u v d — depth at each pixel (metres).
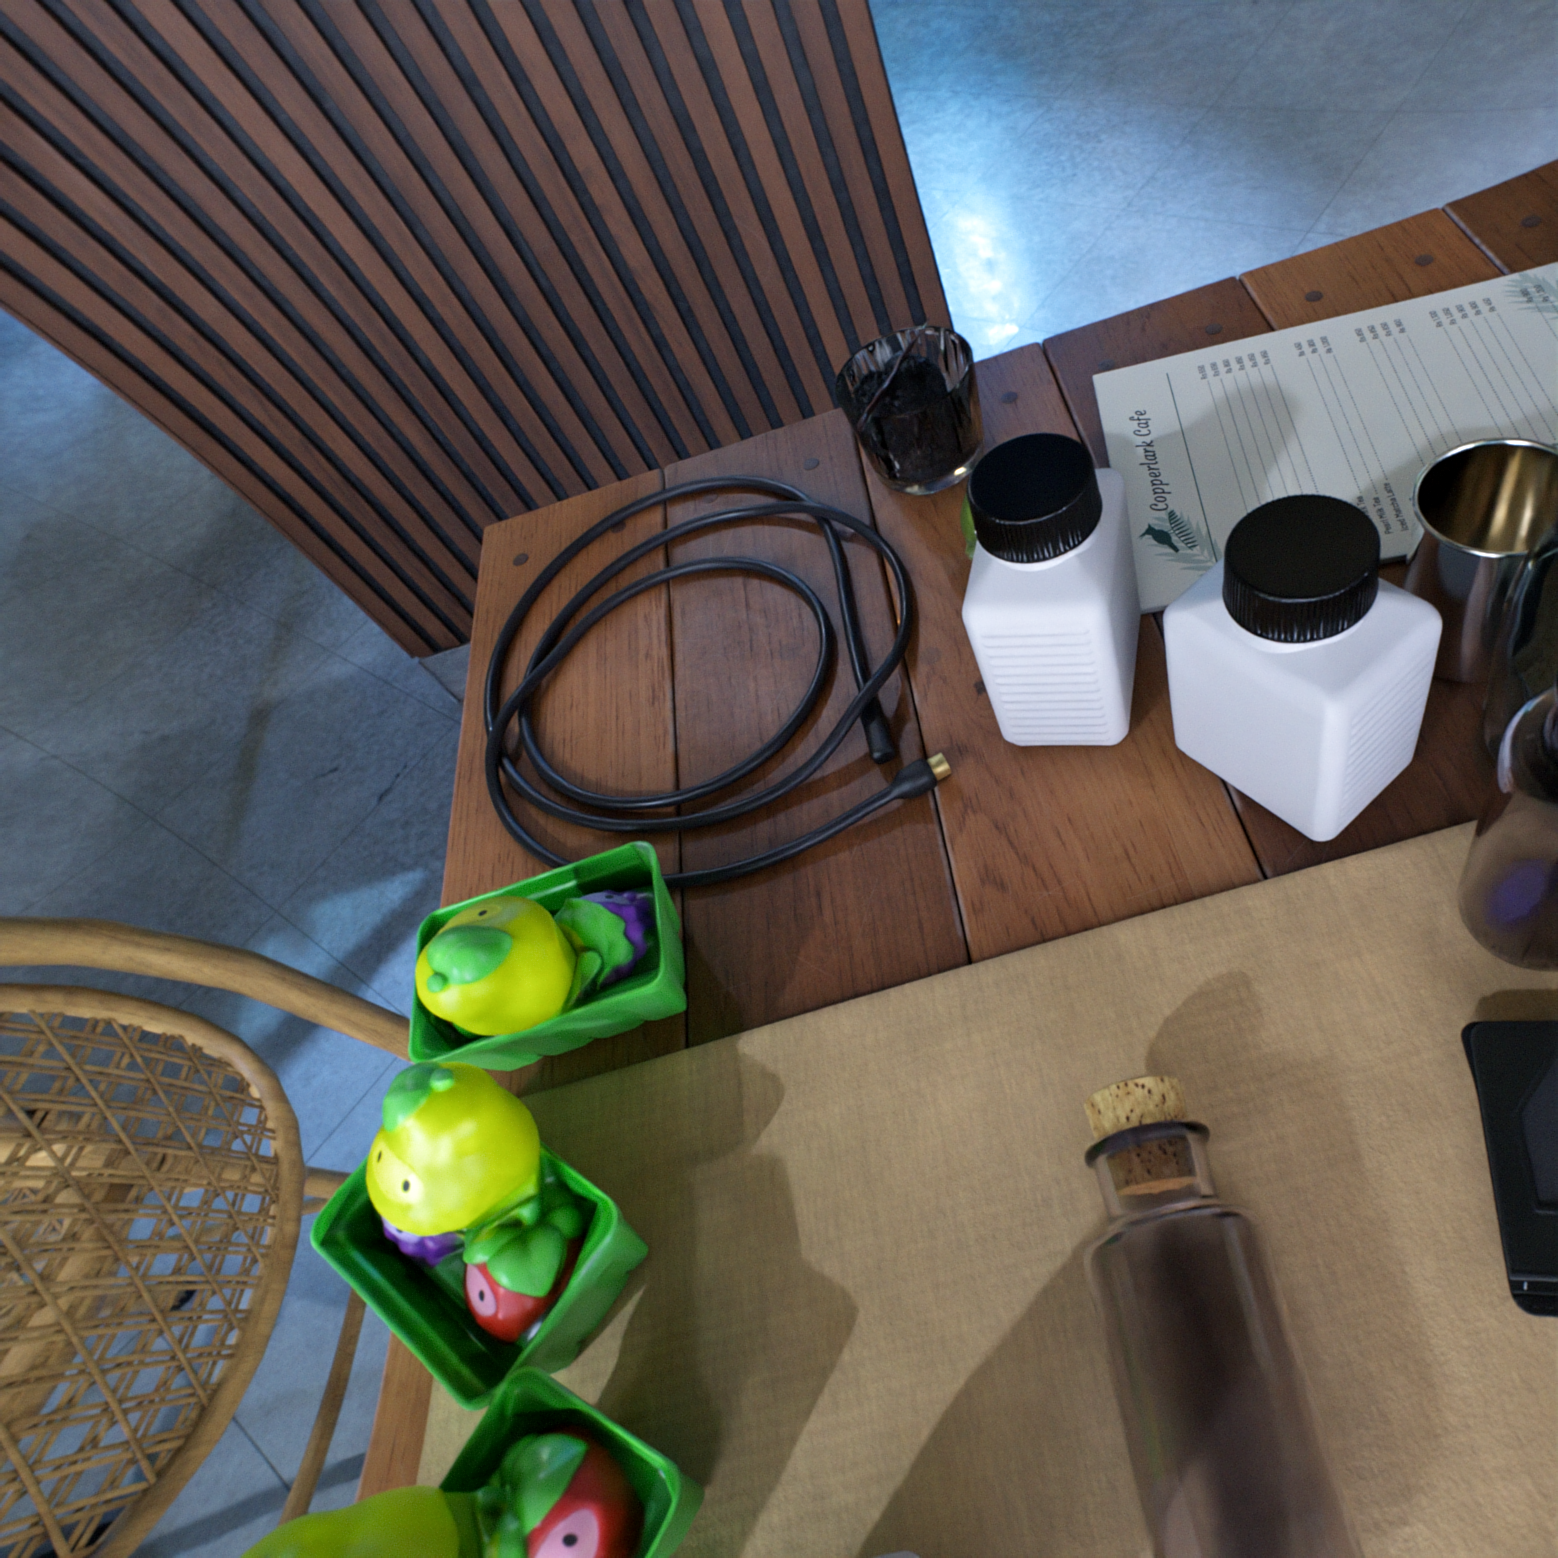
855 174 1.215
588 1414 0.330
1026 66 2.541
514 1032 0.404
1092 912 0.445
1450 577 0.418
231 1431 1.186
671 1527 0.315
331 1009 0.702
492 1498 0.320
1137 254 2.010
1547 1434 0.314
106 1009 0.604
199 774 1.809
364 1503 0.299
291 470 1.370
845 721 0.513
